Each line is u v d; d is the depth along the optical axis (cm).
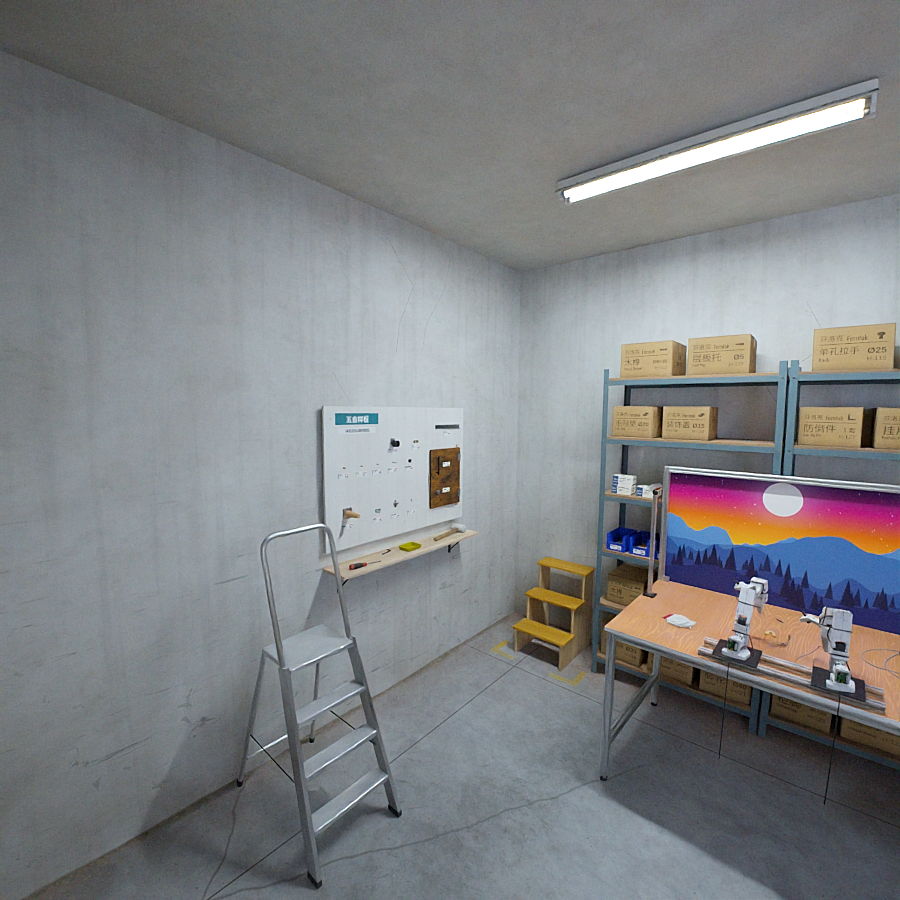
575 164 205.0
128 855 168.4
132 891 154.7
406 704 268.9
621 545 287.1
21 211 139.8
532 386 371.0
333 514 239.3
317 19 126.3
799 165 198.3
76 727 159.7
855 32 124.2
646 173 198.5
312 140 187.3
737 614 177.1
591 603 339.0
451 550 324.6
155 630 179.4
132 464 170.1
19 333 142.1
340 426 239.2
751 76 145.2
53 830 154.6
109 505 165.1
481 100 162.2
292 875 164.2
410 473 282.0
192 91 155.4
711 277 279.4
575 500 351.8
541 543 374.6
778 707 235.5
